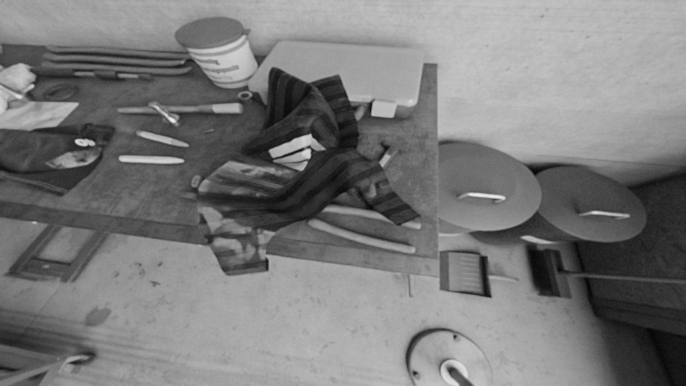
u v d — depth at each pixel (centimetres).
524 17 37.6
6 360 82.3
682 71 42.7
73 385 88.0
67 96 46.3
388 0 37.9
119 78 47.9
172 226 31.3
